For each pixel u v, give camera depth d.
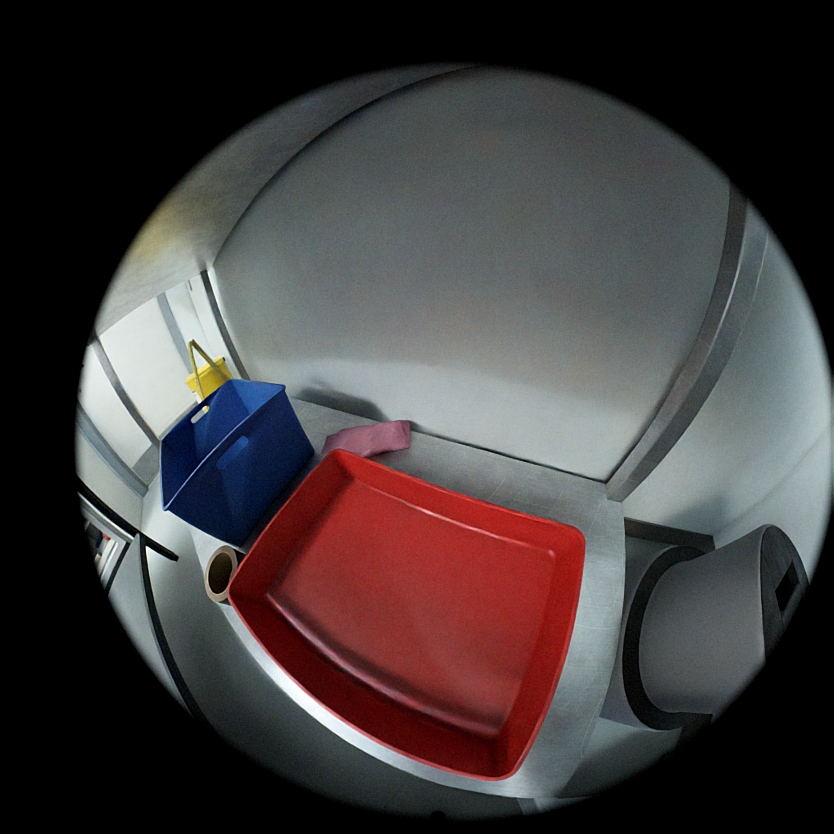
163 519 0.377
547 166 0.091
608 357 0.229
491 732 0.088
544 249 0.172
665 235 0.088
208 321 0.601
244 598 0.147
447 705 0.119
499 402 0.358
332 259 0.256
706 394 0.131
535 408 0.337
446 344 0.318
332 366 0.460
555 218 0.139
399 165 0.122
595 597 0.200
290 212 0.181
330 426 0.468
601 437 0.316
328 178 0.134
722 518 0.261
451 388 0.377
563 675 0.133
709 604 0.088
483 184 0.131
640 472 0.243
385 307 0.304
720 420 0.175
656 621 0.153
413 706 0.116
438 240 0.203
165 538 0.321
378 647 0.169
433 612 0.206
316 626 0.174
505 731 0.084
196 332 0.672
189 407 0.814
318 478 0.291
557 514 0.299
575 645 0.159
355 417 0.489
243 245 0.240
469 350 0.311
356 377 0.454
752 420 0.131
